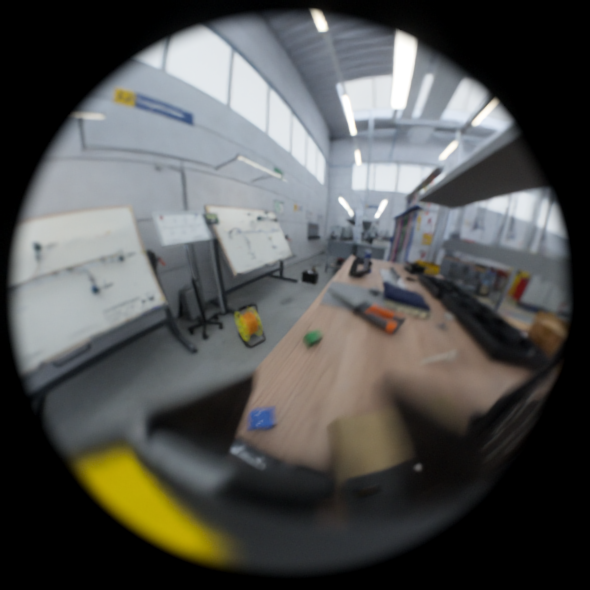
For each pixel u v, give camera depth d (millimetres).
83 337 475
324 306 384
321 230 6251
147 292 868
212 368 1074
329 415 143
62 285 410
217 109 1182
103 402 571
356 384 179
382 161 4310
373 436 104
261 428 126
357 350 239
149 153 870
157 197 1122
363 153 4510
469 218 3400
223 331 1520
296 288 2686
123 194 834
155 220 856
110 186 711
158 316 1457
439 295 421
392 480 63
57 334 352
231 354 1235
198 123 1106
